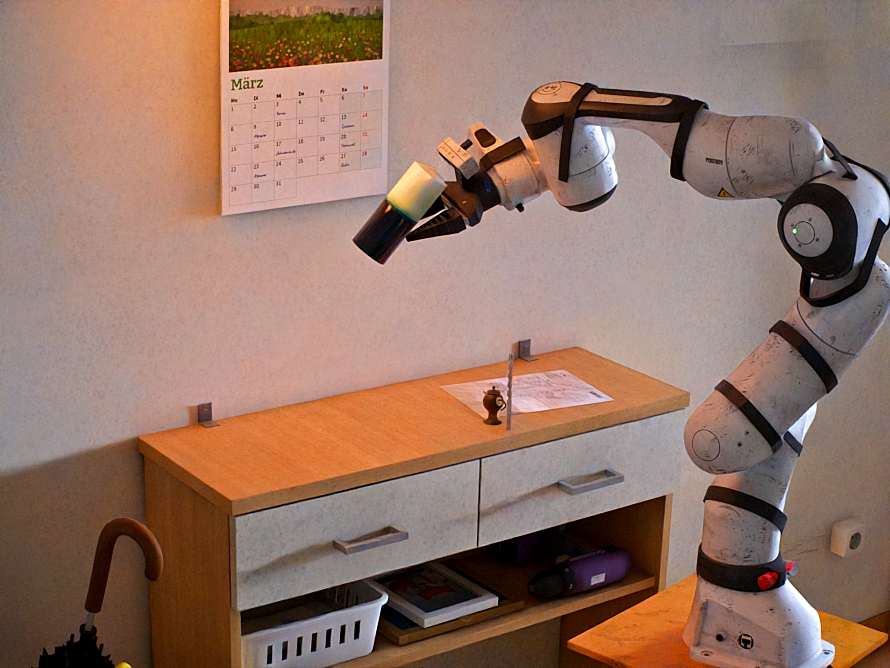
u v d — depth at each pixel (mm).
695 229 3289
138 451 2706
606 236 3161
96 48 2490
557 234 3092
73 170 2520
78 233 2551
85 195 2541
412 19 2797
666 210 3232
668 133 2319
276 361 2814
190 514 2591
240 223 2710
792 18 3302
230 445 2667
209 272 2700
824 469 3702
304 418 2789
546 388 2954
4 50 2407
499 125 2955
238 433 2717
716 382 3430
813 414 2469
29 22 2418
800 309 2290
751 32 3246
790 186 2263
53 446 2615
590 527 3197
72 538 2674
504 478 2759
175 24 2555
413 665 3124
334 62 2722
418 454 2654
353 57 2740
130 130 2557
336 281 2843
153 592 2749
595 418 2838
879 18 3449
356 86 2757
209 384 2751
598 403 2891
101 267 2587
